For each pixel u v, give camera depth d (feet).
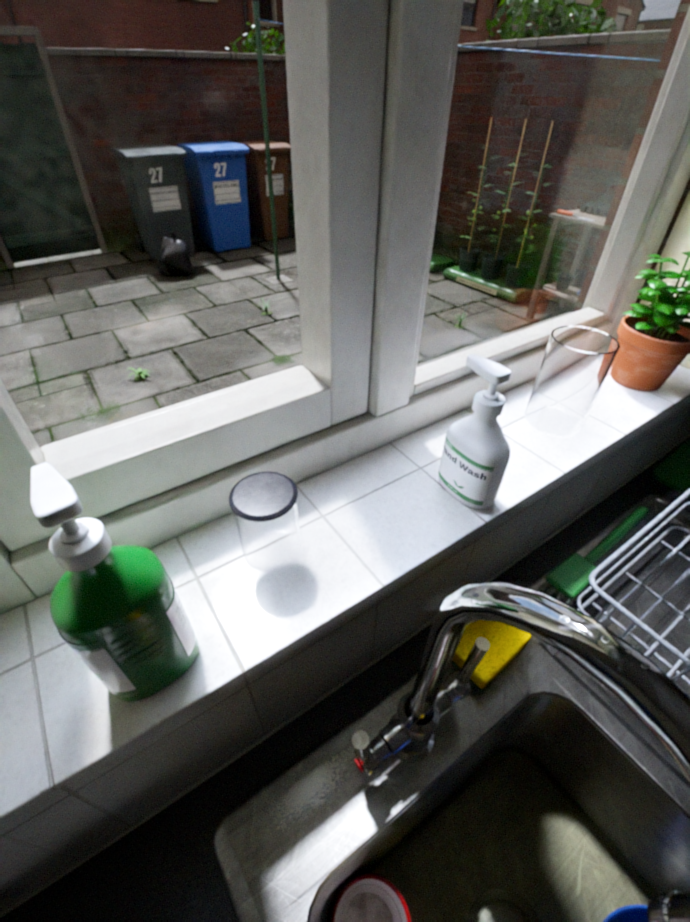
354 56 1.045
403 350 1.682
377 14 1.020
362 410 1.800
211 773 1.472
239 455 1.556
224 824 1.366
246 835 1.349
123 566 0.916
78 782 1.052
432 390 1.985
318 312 1.503
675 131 1.984
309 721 1.614
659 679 0.589
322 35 1.002
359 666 1.738
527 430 2.038
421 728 1.358
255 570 1.435
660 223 2.269
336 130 1.121
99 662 0.948
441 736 1.570
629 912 1.462
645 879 1.620
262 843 1.334
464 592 0.885
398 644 1.832
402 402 1.859
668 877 1.523
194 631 1.196
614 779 1.601
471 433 1.505
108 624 0.890
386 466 1.836
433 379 1.959
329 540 1.533
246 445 1.549
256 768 1.496
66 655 1.209
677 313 2.006
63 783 0.989
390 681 1.728
